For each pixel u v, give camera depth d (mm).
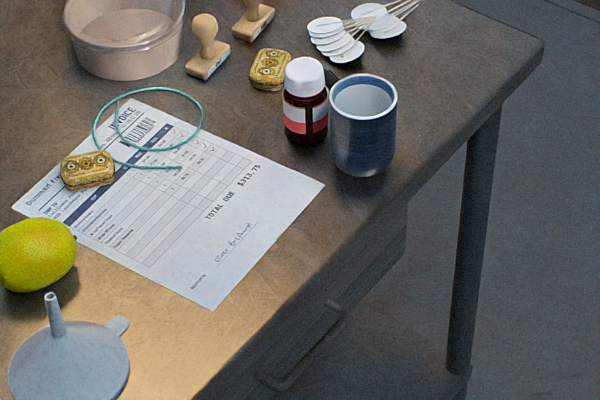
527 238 2587
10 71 1591
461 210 1827
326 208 1420
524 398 2320
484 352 2393
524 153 2755
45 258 1301
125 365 1266
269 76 1544
